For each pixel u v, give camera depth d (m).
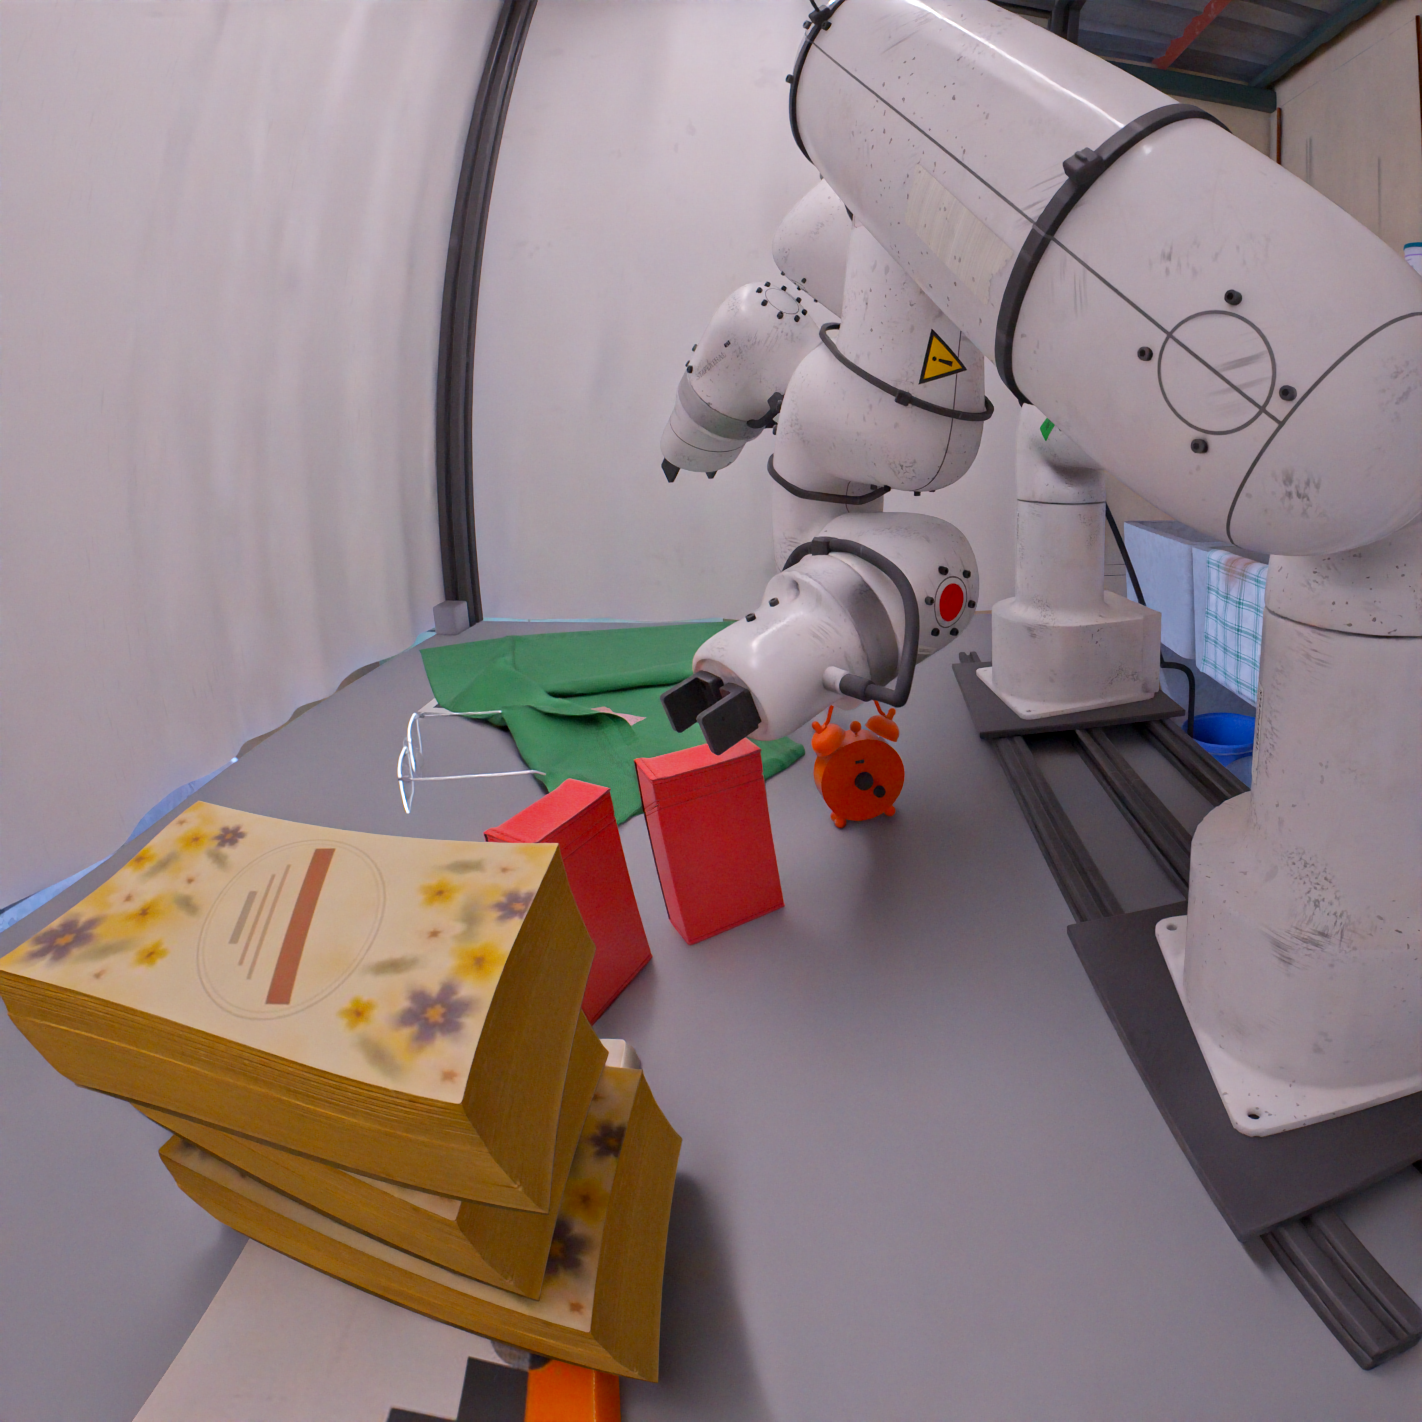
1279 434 0.131
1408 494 0.145
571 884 0.218
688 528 0.846
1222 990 0.226
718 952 0.281
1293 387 0.128
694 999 0.245
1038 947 0.326
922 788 0.487
